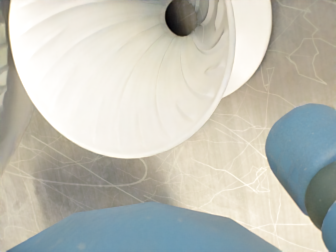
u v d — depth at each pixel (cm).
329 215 10.9
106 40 24.7
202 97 20.0
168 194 30.6
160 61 25.0
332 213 10.8
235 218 29.2
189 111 20.5
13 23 22.0
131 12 25.2
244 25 24.9
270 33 24.8
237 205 28.9
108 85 23.9
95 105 23.2
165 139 20.6
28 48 22.6
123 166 31.4
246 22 24.8
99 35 24.5
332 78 24.9
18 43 22.3
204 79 21.0
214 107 19.0
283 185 13.2
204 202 29.7
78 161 32.8
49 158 33.8
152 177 30.8
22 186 35.5
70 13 23.4
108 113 23.0
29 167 34.7
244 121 27.5
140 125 21.9
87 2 23.5
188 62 23.7
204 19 22.5
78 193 33.5
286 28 25.2
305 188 12.1
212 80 19.9
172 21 27.7
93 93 23.5
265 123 27.0
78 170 33.0
